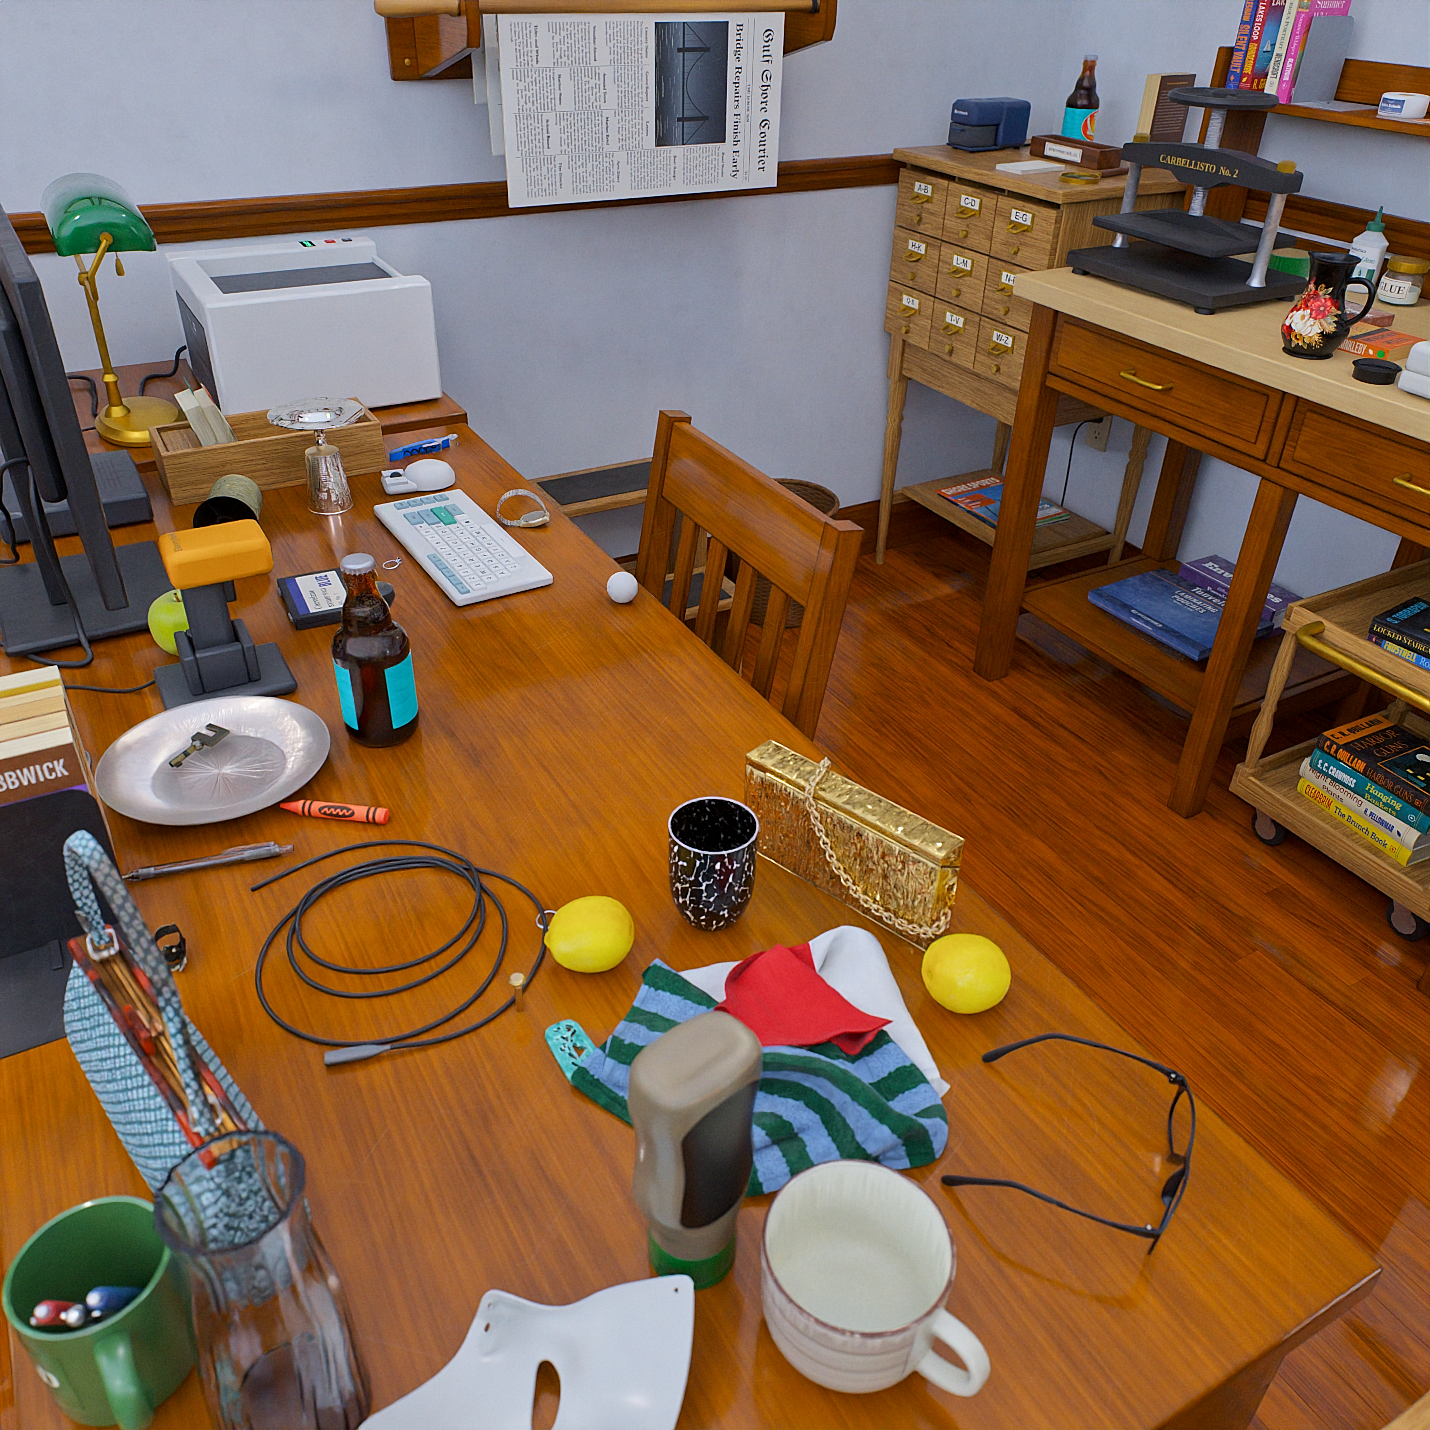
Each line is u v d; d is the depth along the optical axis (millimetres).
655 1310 704
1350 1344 1513
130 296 2162
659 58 2167
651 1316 704
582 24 2074
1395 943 2114
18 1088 859
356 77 2172
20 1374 695
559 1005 937
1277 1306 749
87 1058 795
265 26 2067
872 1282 747
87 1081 866
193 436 1723
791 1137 835
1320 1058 1894
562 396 2677
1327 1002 1993
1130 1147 843
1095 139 2886
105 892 655
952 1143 841
